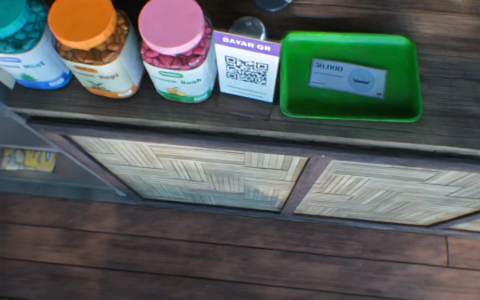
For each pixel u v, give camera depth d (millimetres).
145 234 1580
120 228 1588
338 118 723
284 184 1090
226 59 631
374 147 758
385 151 759
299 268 1537
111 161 1038
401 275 1528
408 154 750
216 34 571
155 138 778
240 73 663
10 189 1640
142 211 1610
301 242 1569
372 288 1513
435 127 738
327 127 739
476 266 1539
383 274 1529
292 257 1550
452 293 1506
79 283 1520
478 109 750
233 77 682
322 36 784
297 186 1045
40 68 681
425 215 1304
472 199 1042
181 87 679
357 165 859
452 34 804
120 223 1595
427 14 820
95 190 1638
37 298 1503
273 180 1059
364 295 1533
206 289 1513
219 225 1591
